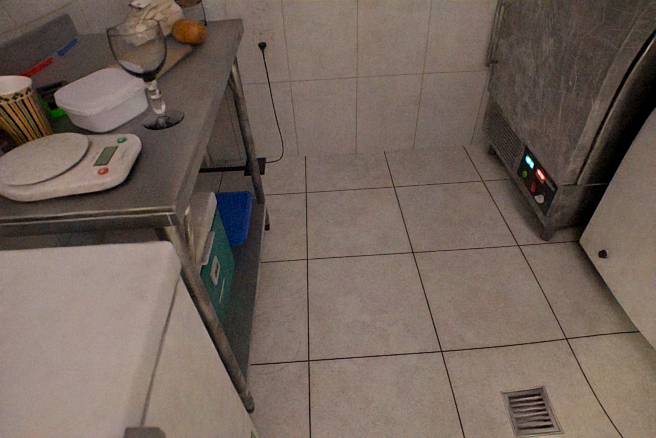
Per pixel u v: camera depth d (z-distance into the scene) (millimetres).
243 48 1784
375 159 2150
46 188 563
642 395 1173
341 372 1273
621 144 1276
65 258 517
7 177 569
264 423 1165
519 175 1723
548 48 1380
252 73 1866
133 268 501
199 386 618
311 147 2166
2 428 363
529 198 1654
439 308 1436
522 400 1179
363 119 2065
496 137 1927
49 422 361
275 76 1882
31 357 411
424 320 1402
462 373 1254
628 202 1238
